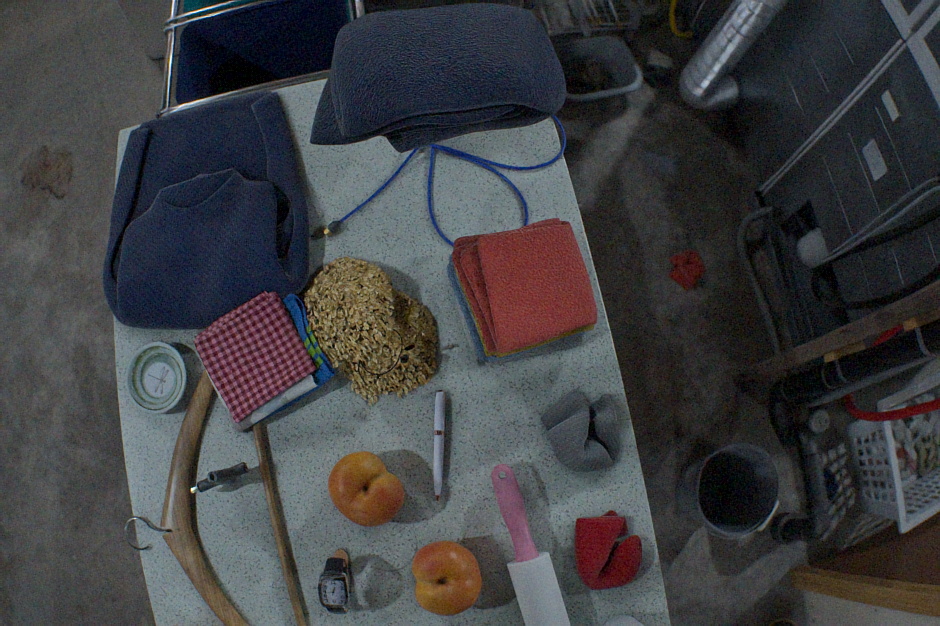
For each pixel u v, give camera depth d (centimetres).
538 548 73.0
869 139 126.6
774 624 146.7
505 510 71.0
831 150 143.5
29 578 143.2
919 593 95.5
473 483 75.0
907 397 144.2
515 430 77.0
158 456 73.7
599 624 70.4
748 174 190.5
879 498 161.8
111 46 196.6
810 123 150.0
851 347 121.5
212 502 72.6
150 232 78.8
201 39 110.3
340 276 78.4
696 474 145.4
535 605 66.4
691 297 177.9
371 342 74.9
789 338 175.7
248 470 74.0
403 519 73.4
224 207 79.6
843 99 132.8
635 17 187.6
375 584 70.9
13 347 163.7
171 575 69.3
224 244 77.7
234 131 86.1
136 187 82.6
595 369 79.5
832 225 150.1
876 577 117.4
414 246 83.1
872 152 126.1
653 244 181.9
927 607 91.8
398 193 85.1
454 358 79.2
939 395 170.1
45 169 182.0
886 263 129.4
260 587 69.9
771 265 180.5
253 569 70.5
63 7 203.3
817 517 135.9
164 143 85.3
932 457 164.7
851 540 158.4
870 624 117.7
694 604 153.2
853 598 121.9
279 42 118.6
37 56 195.8
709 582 155.0
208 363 75.2
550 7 205.5
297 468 74.5
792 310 177.8
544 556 68.7
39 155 183.5
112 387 162.8
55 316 167.5
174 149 85.1
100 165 182.4
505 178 85.9
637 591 71.7
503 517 71.4
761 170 181.9
